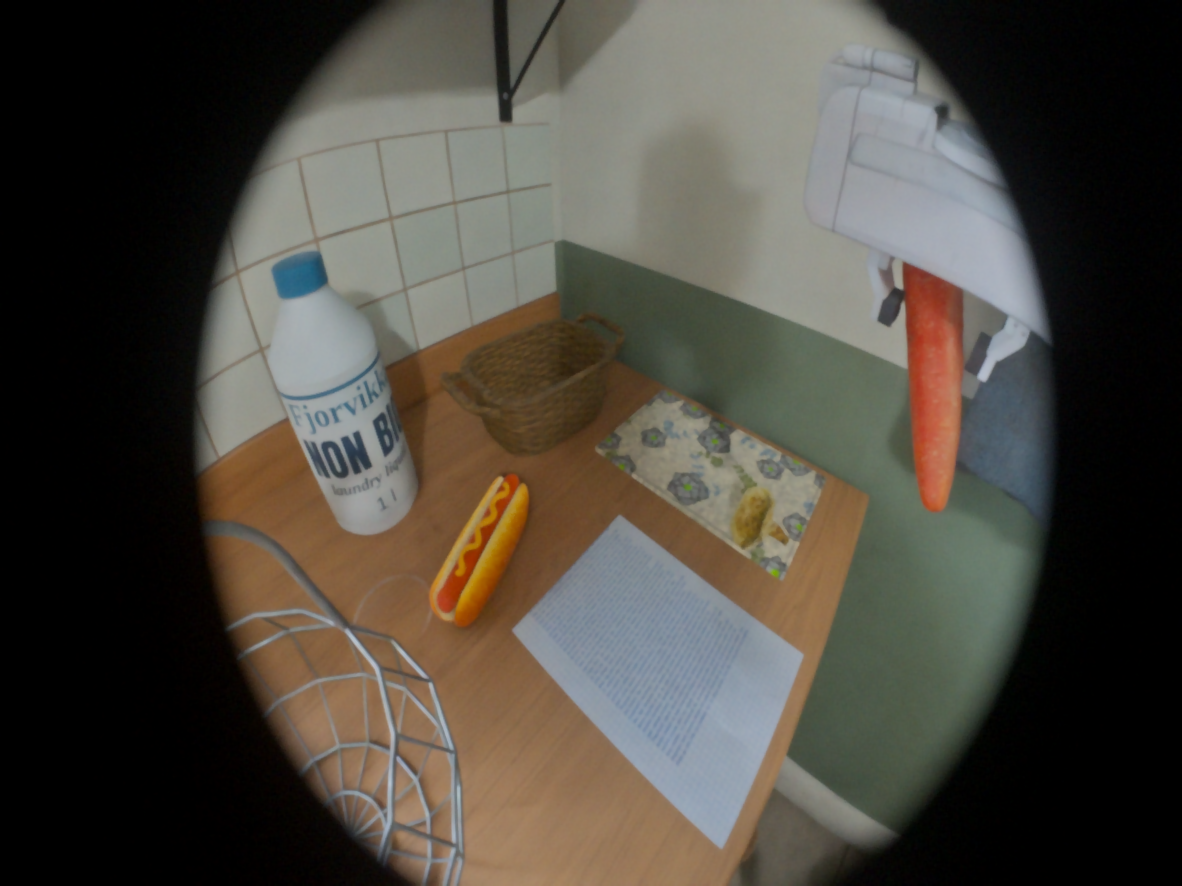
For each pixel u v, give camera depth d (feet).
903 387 1.508
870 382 1.592
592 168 2.096
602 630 1.204
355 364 1.114
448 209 1.768
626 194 2.024
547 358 2.104
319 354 1.026
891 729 2.193
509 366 1.943
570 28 1.820
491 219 1.973
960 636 1.688
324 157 1.273
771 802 3.169
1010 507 1.355
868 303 1.482
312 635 1.100
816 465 1.912
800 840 2.930
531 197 2.121
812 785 2.894
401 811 0.815
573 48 1.860
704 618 1.247
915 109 0.530
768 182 1.553
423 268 1.775
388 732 0.944
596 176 2.100
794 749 2.939
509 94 1.744
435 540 1.404
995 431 1.121
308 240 1.337
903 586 1.821
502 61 1.693
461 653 1.122
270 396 1.402
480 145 1.772
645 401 2.107
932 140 0.532
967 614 1.629
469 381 1.613
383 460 1.293
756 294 1.782
